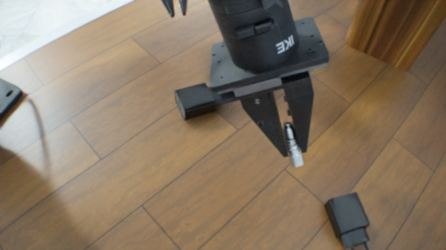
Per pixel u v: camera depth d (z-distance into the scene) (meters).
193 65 0.547
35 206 0.384
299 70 0.288
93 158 0.433
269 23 0.255
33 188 0.397
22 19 1.906
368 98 0.543
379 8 0.529
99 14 0.609
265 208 0.417
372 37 0.577
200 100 0.474
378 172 0.462
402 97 0.554
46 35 0.565
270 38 0.270
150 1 0.638
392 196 0.440
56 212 0.384
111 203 0.400
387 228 0.412
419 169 0.470
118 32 0.578
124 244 0.373
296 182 0.442
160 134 0.465
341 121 0.509
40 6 1.990
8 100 0.459
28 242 0.356
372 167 0.466
